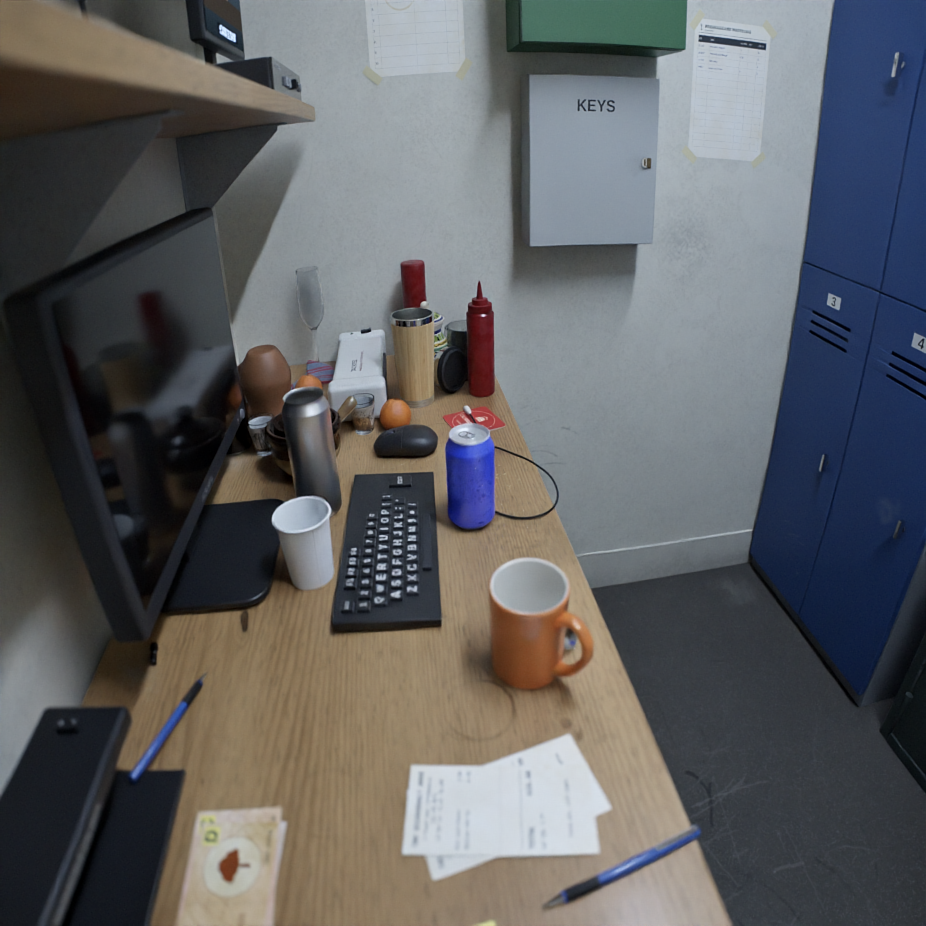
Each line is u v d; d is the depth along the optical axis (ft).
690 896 1.277
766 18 3.872
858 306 4.102
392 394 3.986
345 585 2.254
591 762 1.638
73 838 1.121
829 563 4.705
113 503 1.545
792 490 5.209
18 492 1.663
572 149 3.923
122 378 1.653
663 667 5.025
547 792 1.552
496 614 1.801
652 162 4.017
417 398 3.750
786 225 4.615
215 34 2.515
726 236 4.605
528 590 1.997
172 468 2.015
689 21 3.846
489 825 1.476
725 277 4.759
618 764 1.625
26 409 1.735
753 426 5.436
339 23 3.618
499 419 3.585
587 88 3.751
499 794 1.555
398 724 1.787
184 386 2.191
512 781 1.588
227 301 4.297
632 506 5.637
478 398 3.872
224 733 1.750
